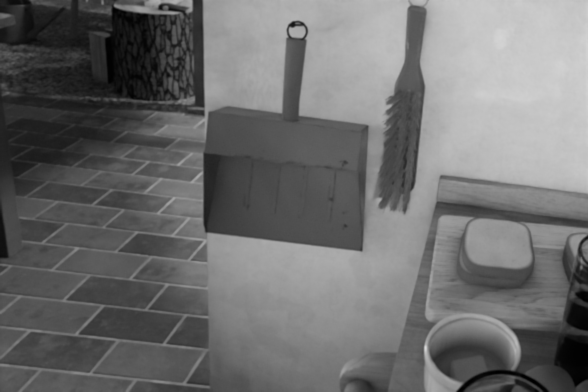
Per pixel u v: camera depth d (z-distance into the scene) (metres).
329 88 0.827
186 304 1.741
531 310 0.652
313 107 0.836
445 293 0.657
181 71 3.008
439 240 0.748
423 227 0.900
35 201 2.085
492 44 0.808
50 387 1.427
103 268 1.828
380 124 0.845
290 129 0.788
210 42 0.805
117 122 2.712
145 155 2.481
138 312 1.685
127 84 2.951
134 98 2.959
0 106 1.695
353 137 0.793
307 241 0.854
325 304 0.943
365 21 0.797
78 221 2.019
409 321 0.633
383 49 0.809
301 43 0.776
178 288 1.797
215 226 0.846
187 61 3.020
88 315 1.649
